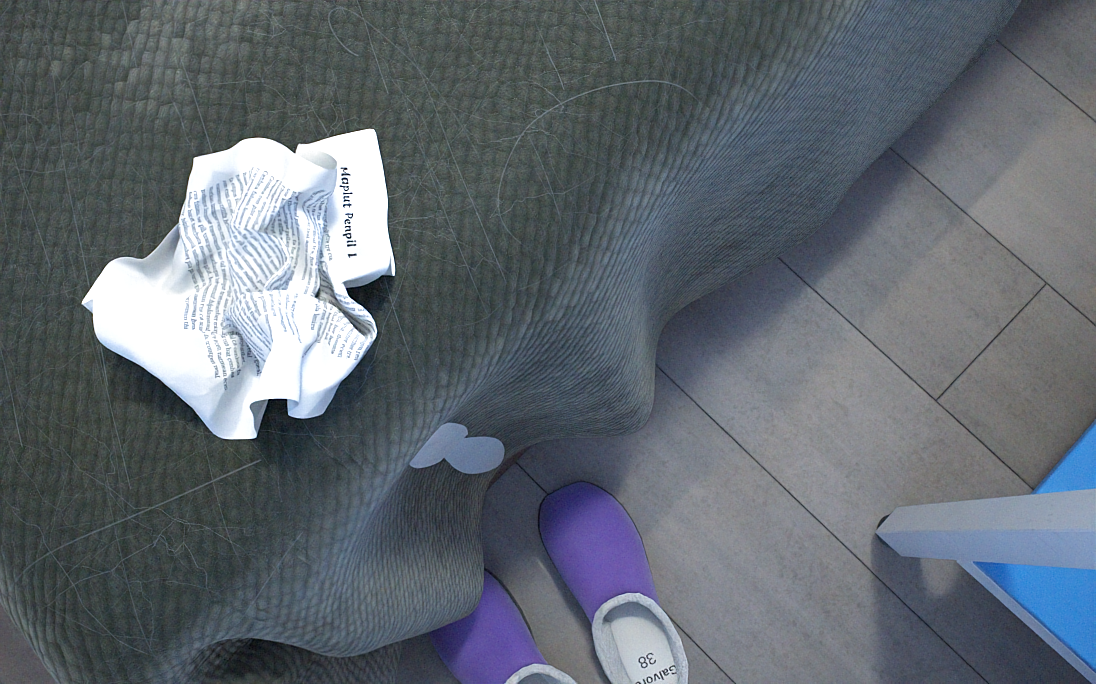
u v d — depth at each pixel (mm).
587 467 1117
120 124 565
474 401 646
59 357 541
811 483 1104
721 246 852
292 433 529
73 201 557
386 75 565
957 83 1186
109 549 517
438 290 537
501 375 611
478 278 542
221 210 531
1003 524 744
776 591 1084
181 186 557
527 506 1111
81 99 570
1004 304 1134
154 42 574
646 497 1108
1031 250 1144
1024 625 1068
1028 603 851
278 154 517
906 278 1144
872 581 1082
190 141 562
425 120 557
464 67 563
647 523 1103
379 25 571
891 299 1140
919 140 1174
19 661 1100
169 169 559
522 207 542
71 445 530
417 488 726
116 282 523
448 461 771
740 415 1121
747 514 1100
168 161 560
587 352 664
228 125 563
